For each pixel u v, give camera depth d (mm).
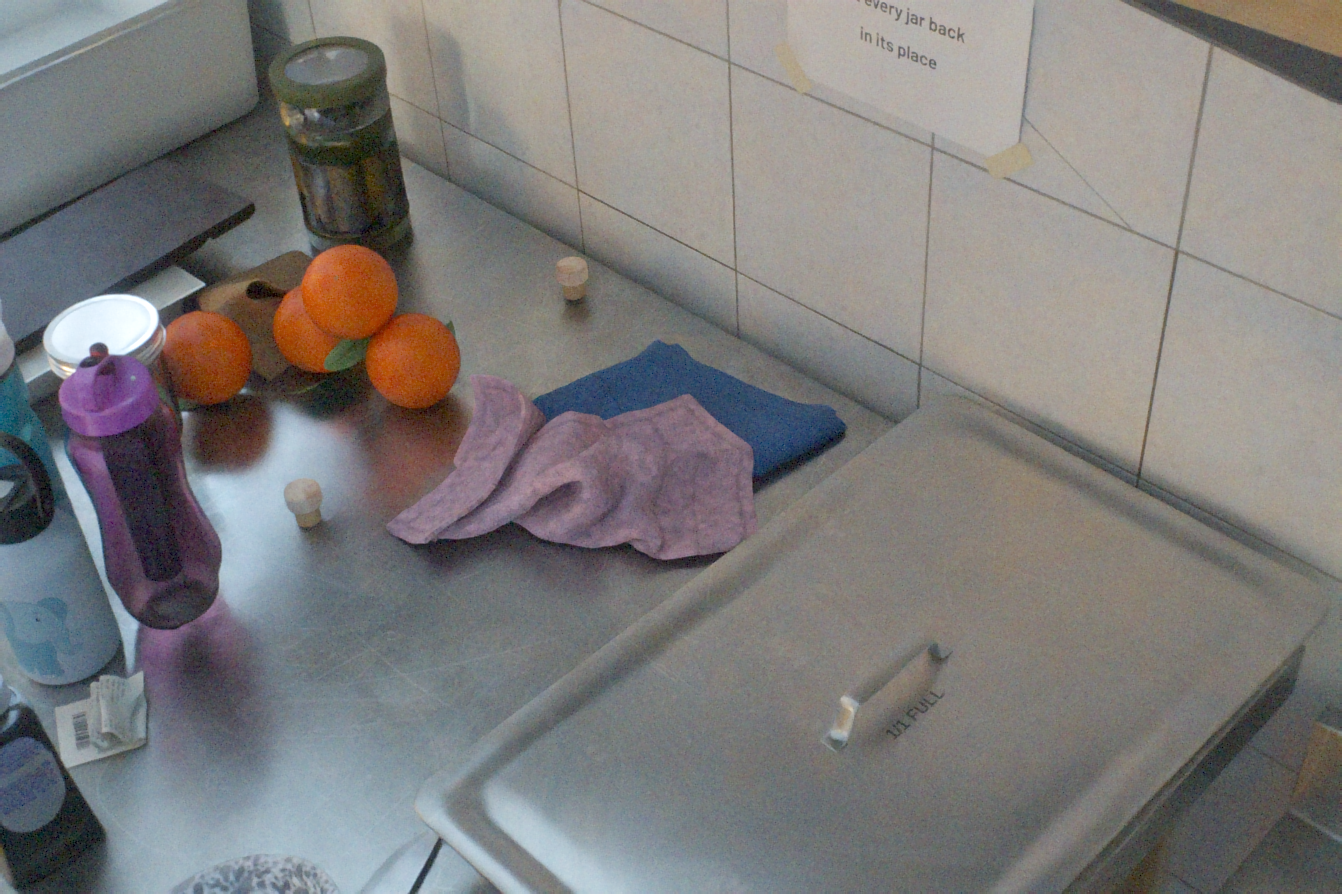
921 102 1212
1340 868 1208
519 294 1551
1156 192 1106
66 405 1126
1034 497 1216
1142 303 1161
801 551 1191
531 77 1548
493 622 1244
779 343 1480
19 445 1124
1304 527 1157
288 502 1311
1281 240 1055
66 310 1360
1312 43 593
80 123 1677
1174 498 1232
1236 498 1189
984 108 1172
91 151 1702
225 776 1151
